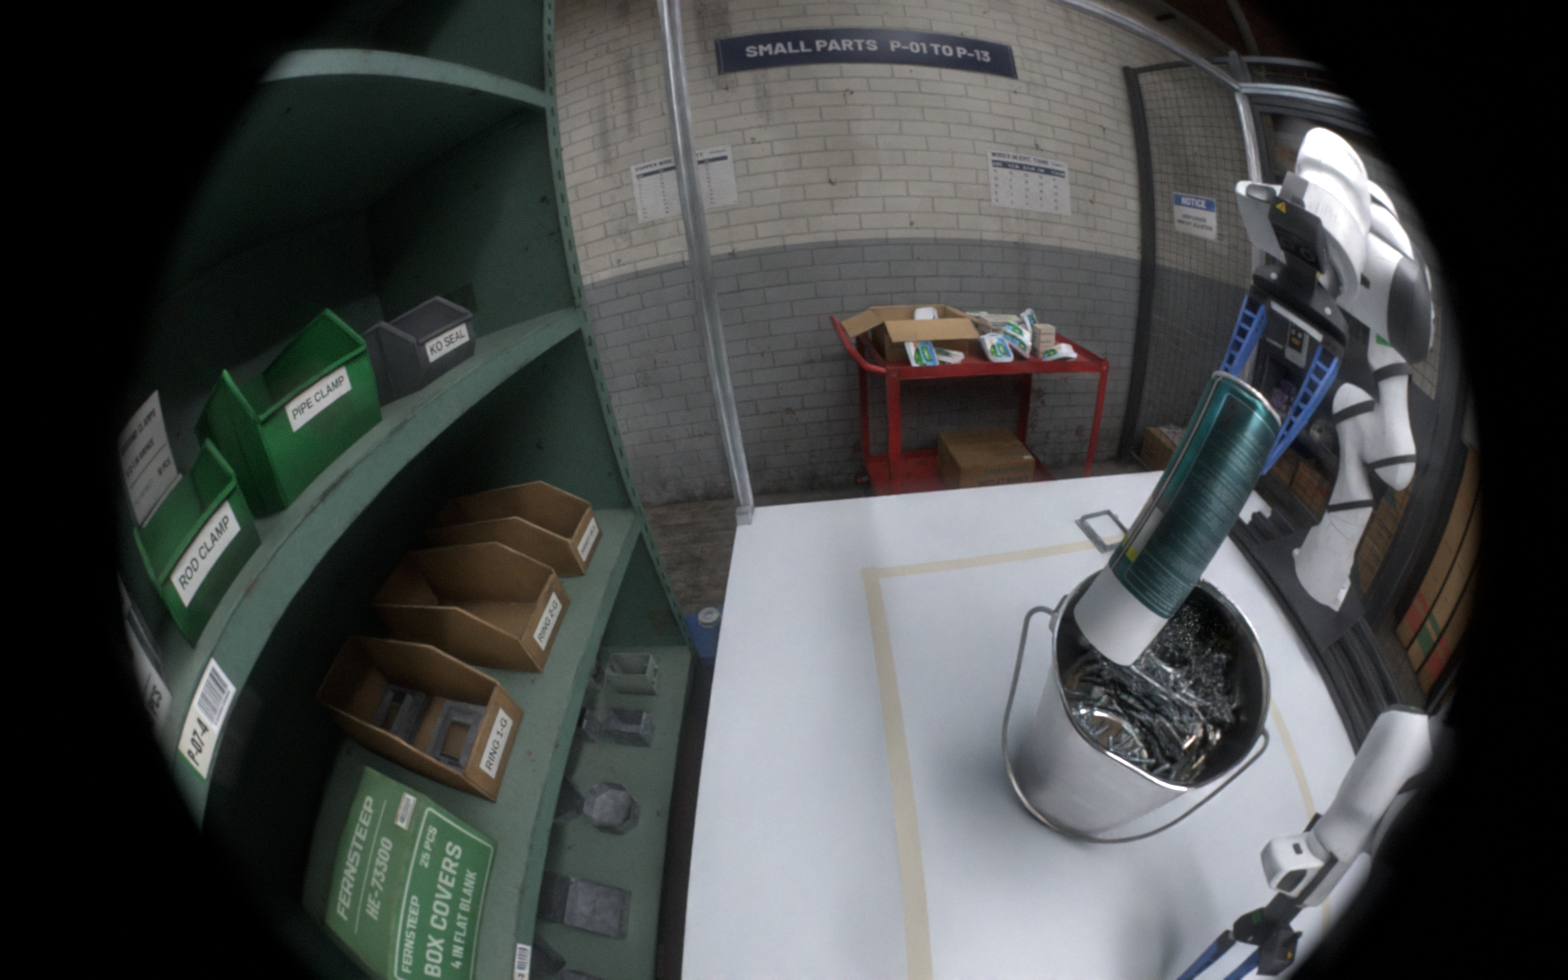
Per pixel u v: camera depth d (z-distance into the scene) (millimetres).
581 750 780
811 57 1229
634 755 775
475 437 709
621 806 678
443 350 364
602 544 713
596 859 580
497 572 571
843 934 312
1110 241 1625
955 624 652
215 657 60
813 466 2329
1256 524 648
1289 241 112
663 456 2279
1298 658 387
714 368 768
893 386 1387
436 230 488
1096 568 690
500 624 567
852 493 2338
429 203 456
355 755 341
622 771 744
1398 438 179
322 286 371
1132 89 1052
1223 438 175
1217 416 179
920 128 1420
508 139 427
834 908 340
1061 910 276
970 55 1166
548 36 326
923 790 449
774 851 406
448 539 610
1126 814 266
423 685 439
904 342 1493
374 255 479
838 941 305
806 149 1494
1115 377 2033
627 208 1599
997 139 1414
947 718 526
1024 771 405
